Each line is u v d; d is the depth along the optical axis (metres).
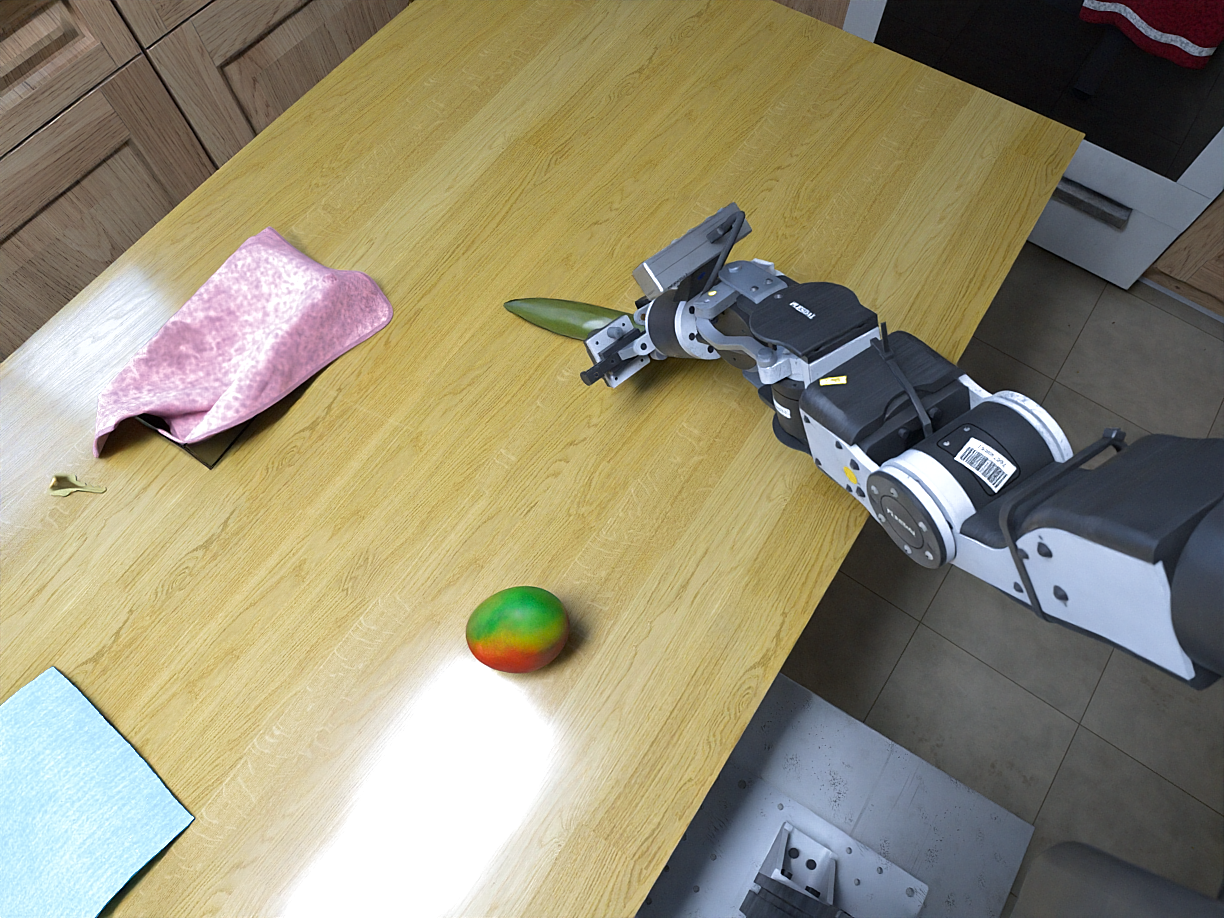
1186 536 0.244
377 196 0.824
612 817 0.578
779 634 0.632
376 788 0.588
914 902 0.765
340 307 0.726
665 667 0.622
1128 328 1.604
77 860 0.550
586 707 0.610
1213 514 0.239
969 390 0.408
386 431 0.711
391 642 0.633
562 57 0.907
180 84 0.978
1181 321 1.610
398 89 0.889
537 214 0.811
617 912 0.552
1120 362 1.571
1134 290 1.643
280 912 0.554
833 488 0.683
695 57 0.905
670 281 0.533
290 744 0.601
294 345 0.700
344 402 0.723
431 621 0.639
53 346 0.753
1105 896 0.197
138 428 0.715
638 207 0.814
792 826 0.784
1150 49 1.149
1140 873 0.197
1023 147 0.844
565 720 0.607
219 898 0.558
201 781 0.590
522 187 0.827
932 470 0.366
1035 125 0.857
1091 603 0.289
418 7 0.947
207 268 0.789
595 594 0.647
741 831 0.793
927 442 0.382
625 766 0.592
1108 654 1.334
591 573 0.654
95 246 1.004
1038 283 1.652
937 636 1.351
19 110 0.839
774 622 0.636
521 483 0.688
